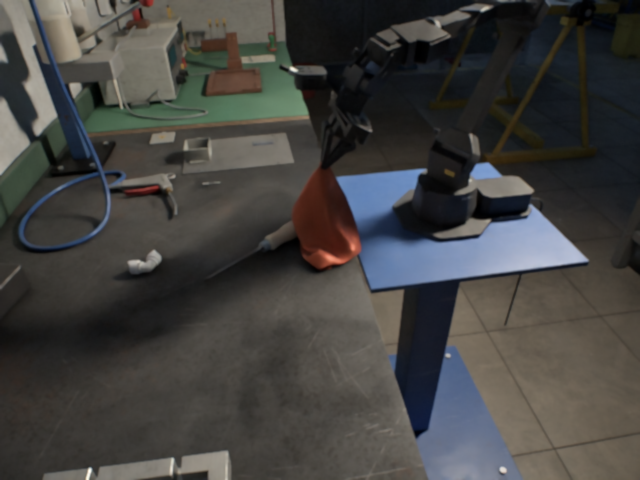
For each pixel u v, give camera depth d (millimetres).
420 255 870
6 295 713
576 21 2457
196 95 1613
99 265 820
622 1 6586
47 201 1018
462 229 922
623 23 4931
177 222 931
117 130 1367
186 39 2270
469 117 882
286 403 576
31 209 974
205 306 725
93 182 1087
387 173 1149
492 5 751
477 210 979
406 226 938
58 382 609
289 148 1207
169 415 565
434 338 1161
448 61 5033
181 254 841
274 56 2043
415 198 965
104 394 592
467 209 918
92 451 527
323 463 510
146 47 1433
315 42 4475
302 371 616
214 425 553
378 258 866
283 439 536
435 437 1403
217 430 547
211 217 943
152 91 1514
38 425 556
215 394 589
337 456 517
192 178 1088
